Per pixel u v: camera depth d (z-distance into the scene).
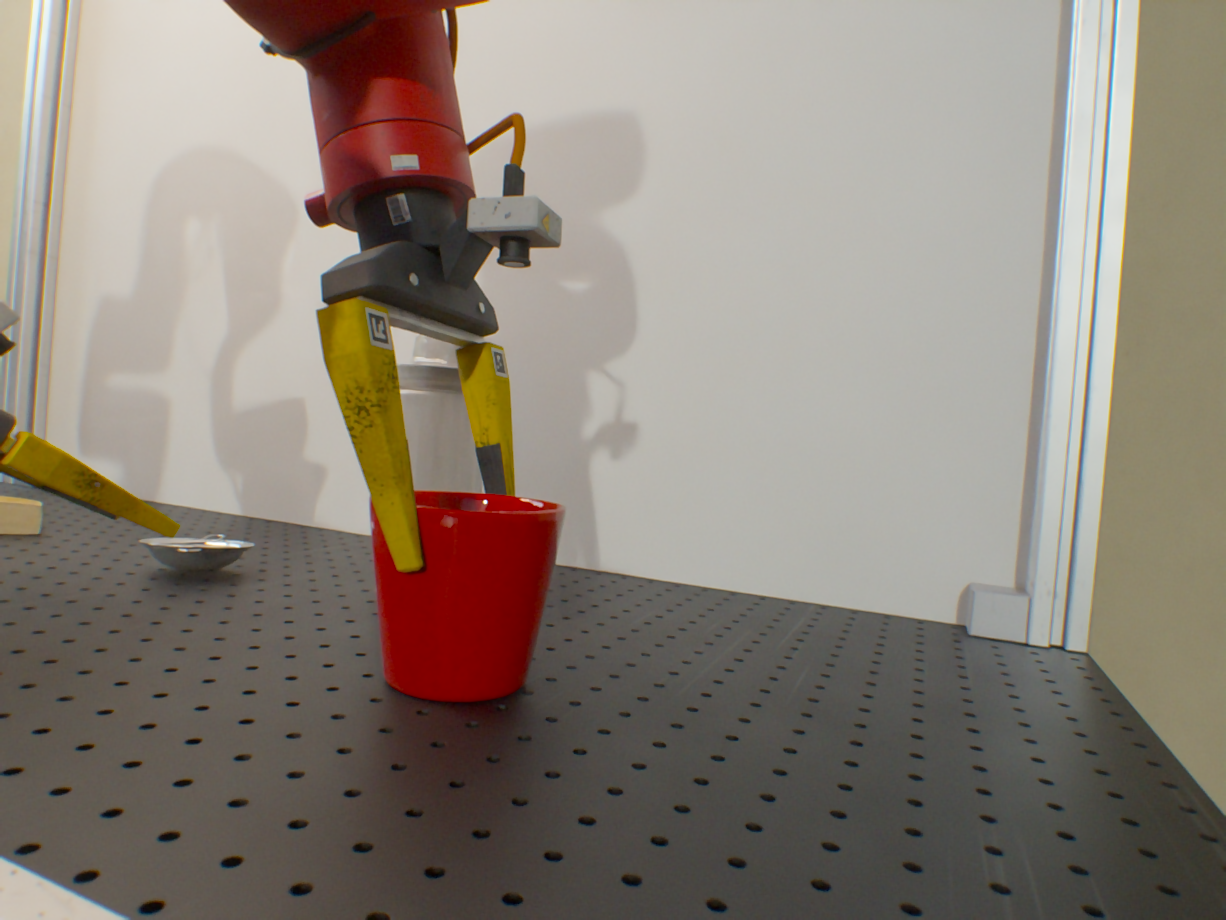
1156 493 0.671
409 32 0.374
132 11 0.987
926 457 0.624
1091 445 0.546
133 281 0.976
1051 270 0.592
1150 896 0.231
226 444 0.910
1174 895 0.236
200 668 0.370
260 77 0.900
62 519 0.765
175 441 0.942
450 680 0.351
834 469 0.651
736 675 0.433
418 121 0.371
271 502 0.882
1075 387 0.558
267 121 0.894
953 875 0.237
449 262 0.378
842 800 0.285
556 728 0.334
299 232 0.873
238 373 0.904
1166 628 0.667
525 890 0.213
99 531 0.716
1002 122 0.606
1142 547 0.675
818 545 0.655
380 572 0.359
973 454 0.611
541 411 0.755
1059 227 0.578
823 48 0.659
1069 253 0.552
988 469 0.607
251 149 0.903
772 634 0.535
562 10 0.753
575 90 0.746
